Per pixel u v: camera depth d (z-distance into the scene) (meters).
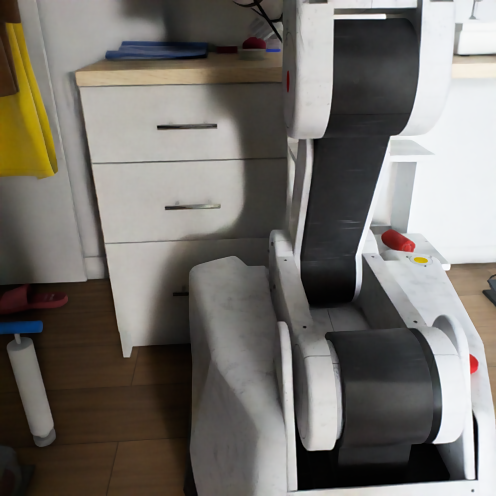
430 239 1.756
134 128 1.055
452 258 1.812
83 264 1.712
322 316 0.916
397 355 0.615
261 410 0.648
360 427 0.595
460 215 1.721
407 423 0.598
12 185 1.565
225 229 1.175
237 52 1.390
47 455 1.047
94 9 1.380
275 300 0.944
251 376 0.708
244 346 0.772
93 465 1.022
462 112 1.559
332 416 0.588
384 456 0.668
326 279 0.918
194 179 1.114
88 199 1.626
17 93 0.929
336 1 0.592
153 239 1.174
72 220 1.632
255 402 0.662
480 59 1.118
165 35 1.422
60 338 1.429
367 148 0.714
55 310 1.566
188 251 1.194
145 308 1.258
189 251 1.194
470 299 1.597
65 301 1.592
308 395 0.592
